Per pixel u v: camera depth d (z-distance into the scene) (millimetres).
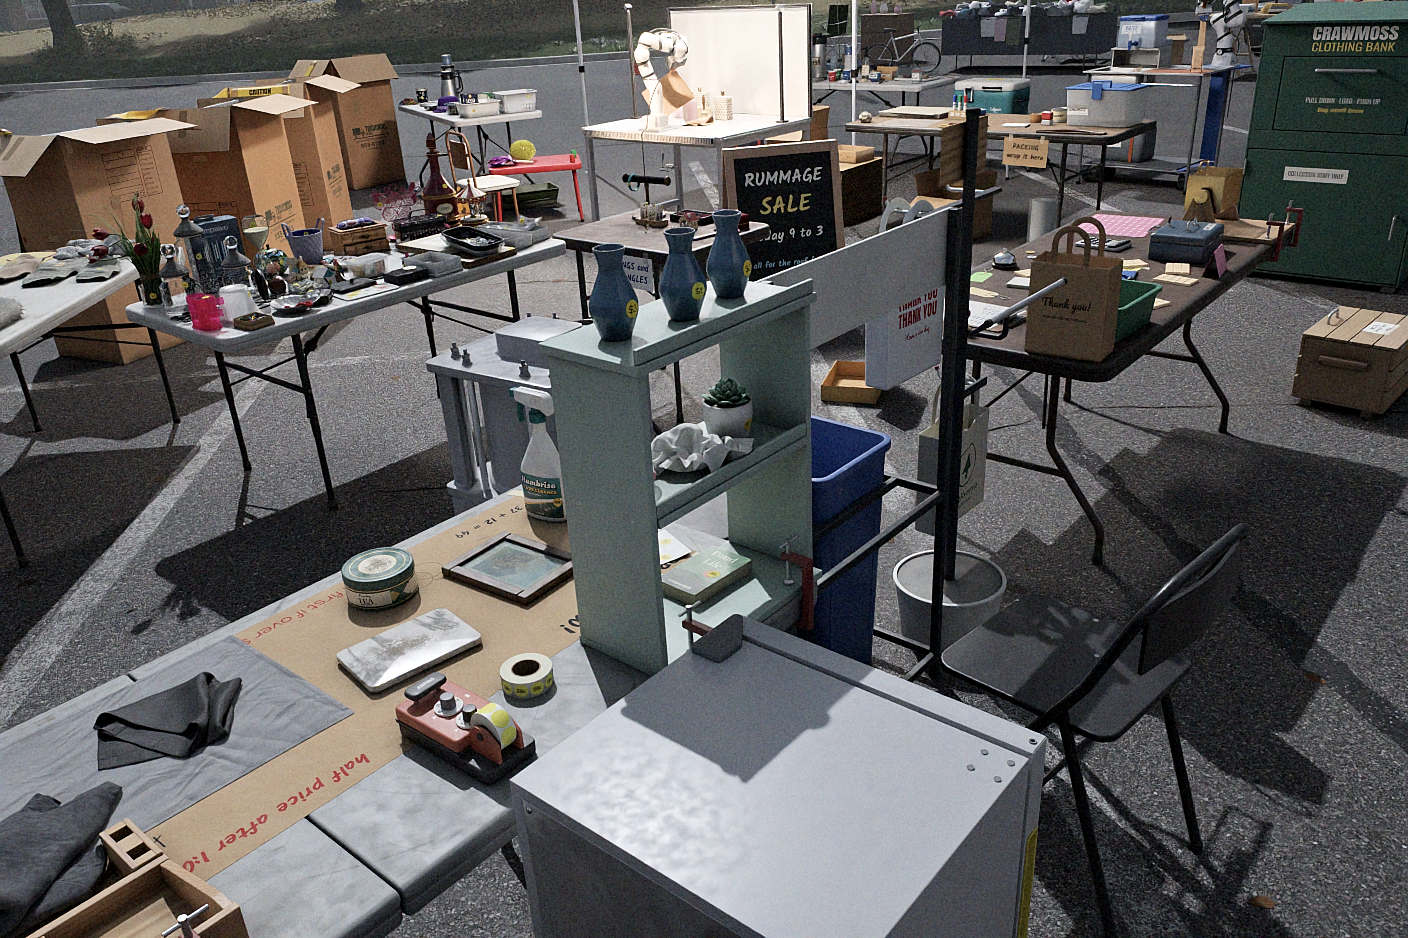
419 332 5931
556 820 1258
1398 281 5571
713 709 1398
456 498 2924
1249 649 2881
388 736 1566
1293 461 3896
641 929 1219
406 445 4477
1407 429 4092
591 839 1220
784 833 1192
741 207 5490
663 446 1706
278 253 4125
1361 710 2631
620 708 1411
